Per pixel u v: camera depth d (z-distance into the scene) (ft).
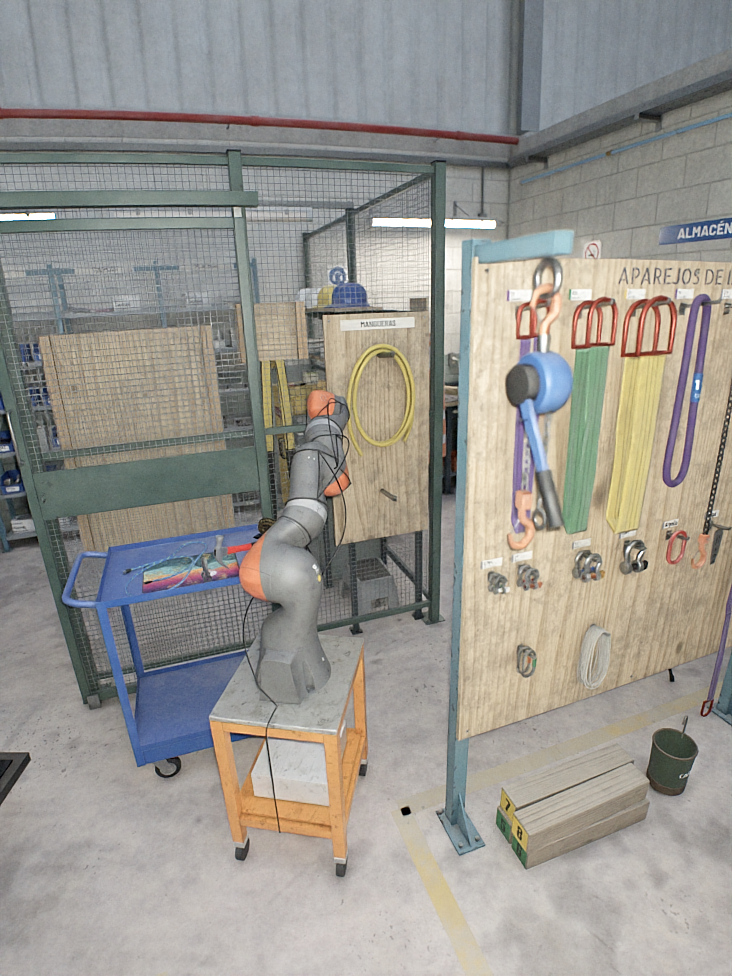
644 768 6.539
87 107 12.065
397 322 7.720
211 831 5.944
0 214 8.906
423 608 10.285
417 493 8.739
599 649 5.654
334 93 14.017
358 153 14.285
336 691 5.211
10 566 12.462
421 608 9.934
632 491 4.730
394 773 6.662
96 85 12.130
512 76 15.430
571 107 16.222
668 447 4.828
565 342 4.334
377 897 5.201
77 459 7.077
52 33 11.507
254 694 5.199
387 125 14.448
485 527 4.646
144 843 5.802
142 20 12.006
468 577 4.757
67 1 11.416
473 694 5.254
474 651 5.071
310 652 5.174
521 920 4.926
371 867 5.504
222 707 5.036
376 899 5.182
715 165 9.966
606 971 4.457
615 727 7.216
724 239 10.074
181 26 12.307
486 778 6.532
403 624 9.798
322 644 5.945
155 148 12.679
